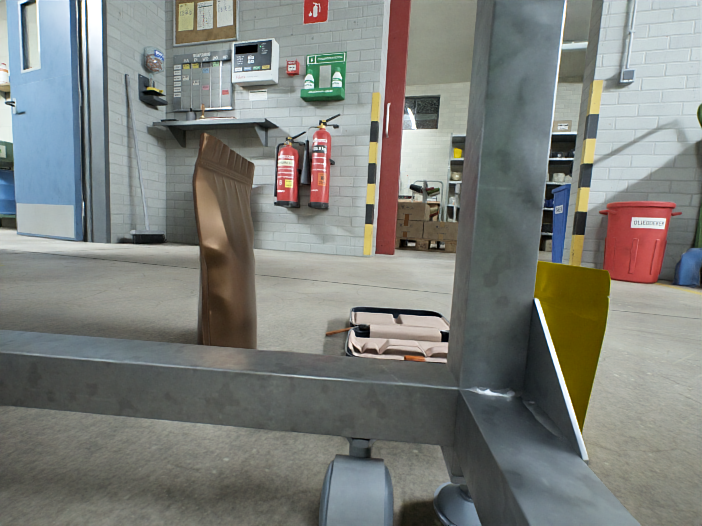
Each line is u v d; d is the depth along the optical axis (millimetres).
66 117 2442
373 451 321
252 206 2768
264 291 1051
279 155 2481
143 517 237
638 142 2028
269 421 222
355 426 218
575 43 4822
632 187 2055
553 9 187
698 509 271
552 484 133
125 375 225
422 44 5171
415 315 775
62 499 248
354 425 218
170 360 229
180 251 2207
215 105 2775
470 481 177
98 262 1491
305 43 2533
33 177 2674
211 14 2712
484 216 200
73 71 2394
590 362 274
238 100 2722
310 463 300
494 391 207
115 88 2480
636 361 606
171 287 1035
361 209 2523
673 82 1959
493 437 162
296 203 2545
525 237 200
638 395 470
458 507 230
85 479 268
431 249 3857
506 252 201
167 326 659
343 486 209
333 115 2521
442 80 6350
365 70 2430
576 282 288
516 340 206
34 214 2705
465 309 208
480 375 209
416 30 4820
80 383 228
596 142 2086
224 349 254
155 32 2764
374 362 245
